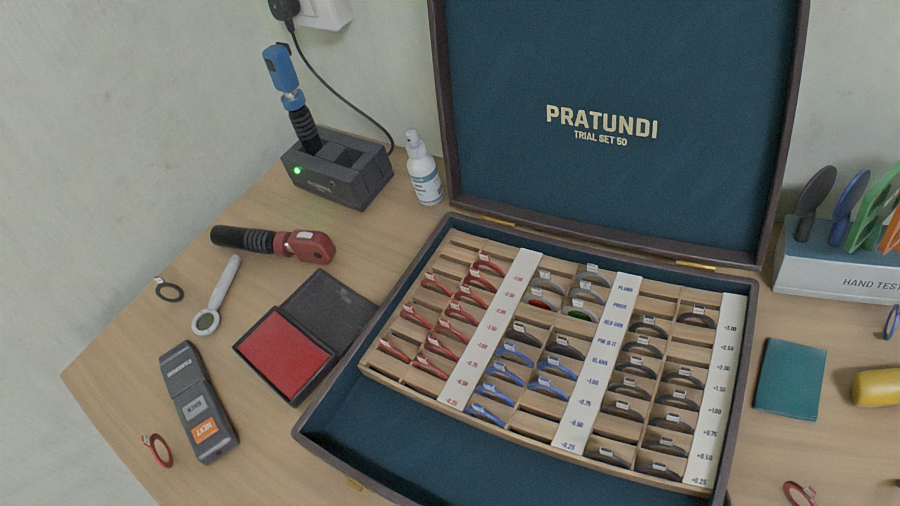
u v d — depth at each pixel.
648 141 0.465
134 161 0.556
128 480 0.459
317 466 0.338
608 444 0.329
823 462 0.294
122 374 0.398
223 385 0.405
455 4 0.511
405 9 0.615
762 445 0.322
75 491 0.380
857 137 0.454
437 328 0.437
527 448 0.347
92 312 0.473
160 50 0.593
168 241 0.598
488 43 0.507
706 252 0.461
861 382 0.324
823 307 0.427
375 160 0.646
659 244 0.479
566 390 0.377
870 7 0.395
